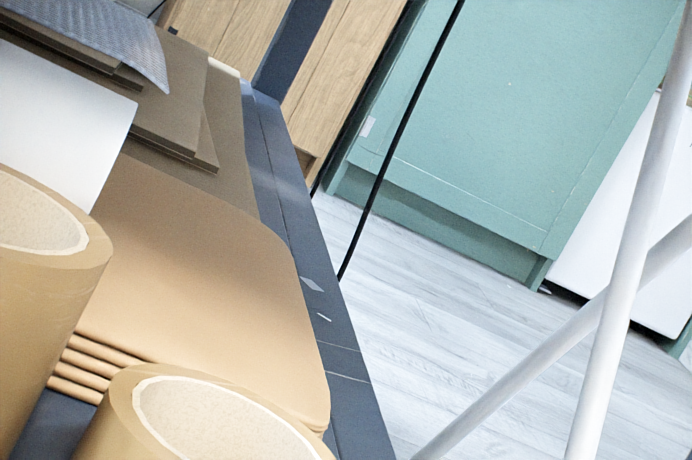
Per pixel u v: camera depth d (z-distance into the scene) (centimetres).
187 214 78.1
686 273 300.4
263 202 105.5
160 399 49.0
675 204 294.2
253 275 73.1
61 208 45.8
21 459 47.7
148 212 74.0
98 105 59.1
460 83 273.8
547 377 225.6
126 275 61.6
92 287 42.9
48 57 100.0
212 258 71.9
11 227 46.6
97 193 58.4
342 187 283.0
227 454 51.2
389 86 270.4
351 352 79.7
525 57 274.5
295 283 76.9
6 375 41.0
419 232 289.7
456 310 237.7
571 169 284.8
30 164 57.5
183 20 256.1
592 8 273.7
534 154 282.1
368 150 274.2
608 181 289.3
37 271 39.6
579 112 280.8
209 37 258.1
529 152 281.7
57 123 57.7
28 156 57.4
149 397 48.3
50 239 45.9
